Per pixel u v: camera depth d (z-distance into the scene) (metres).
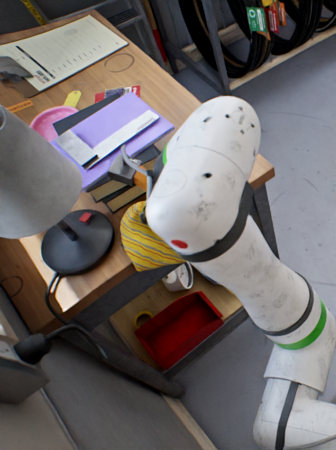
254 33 1.791
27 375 0.500
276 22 1.750
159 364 1.282
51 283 0.750
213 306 1.411
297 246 1.854
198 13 2.170
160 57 2.110
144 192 0.874
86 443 0.604
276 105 2.298
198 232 0.471
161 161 0.610
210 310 1.459
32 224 0.608
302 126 2.226
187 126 0.529
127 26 2.026
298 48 2.223
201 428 1.466
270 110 2.277
